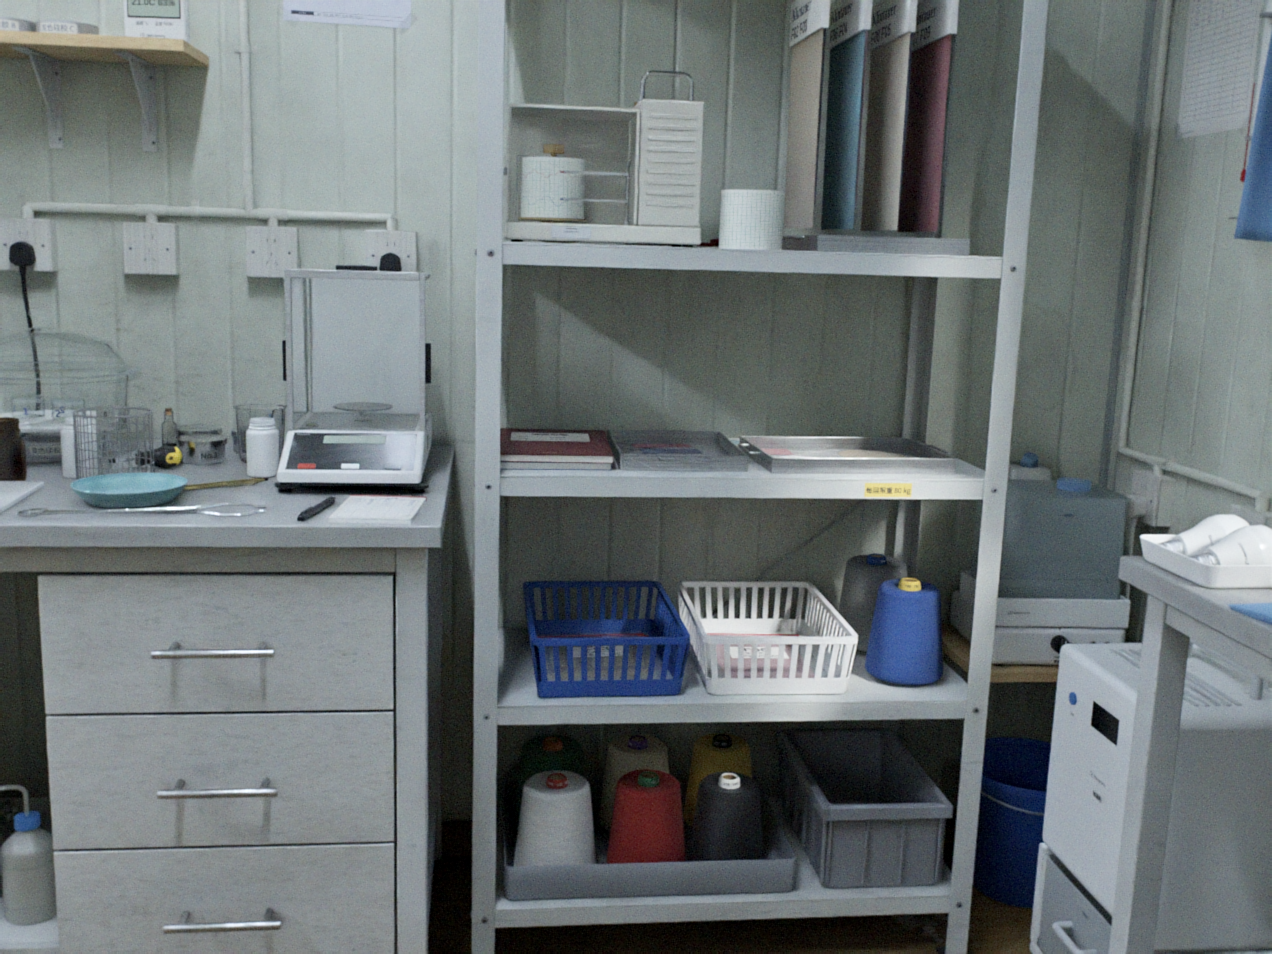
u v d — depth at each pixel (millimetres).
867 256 1851
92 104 2077
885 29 1995
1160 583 1458
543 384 2248
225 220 2135
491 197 1770
